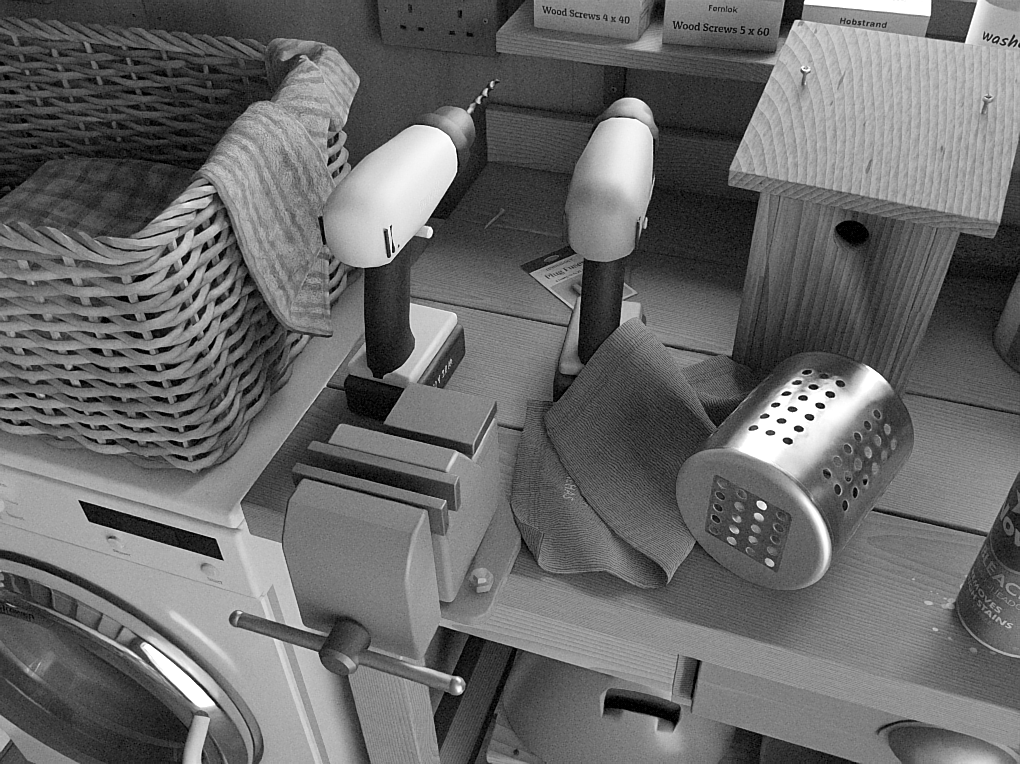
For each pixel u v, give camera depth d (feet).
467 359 2.902
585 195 2.235
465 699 4.663
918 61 2.461
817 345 2.673
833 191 2.237
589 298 2.486
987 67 2.414
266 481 2.542
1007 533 1.948
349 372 2.638
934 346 2.897
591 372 2.565
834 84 2.450
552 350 2.925
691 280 3.183
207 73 3.272
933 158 2.254
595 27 3.091
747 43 2.970
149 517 2.816
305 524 1.821
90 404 2.694
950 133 2.295
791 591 2.239
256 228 2.661
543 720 3.517
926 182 2.212
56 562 3.268
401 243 2.333
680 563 2.275
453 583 2.146
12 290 2.476
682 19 2.974
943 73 2.422
